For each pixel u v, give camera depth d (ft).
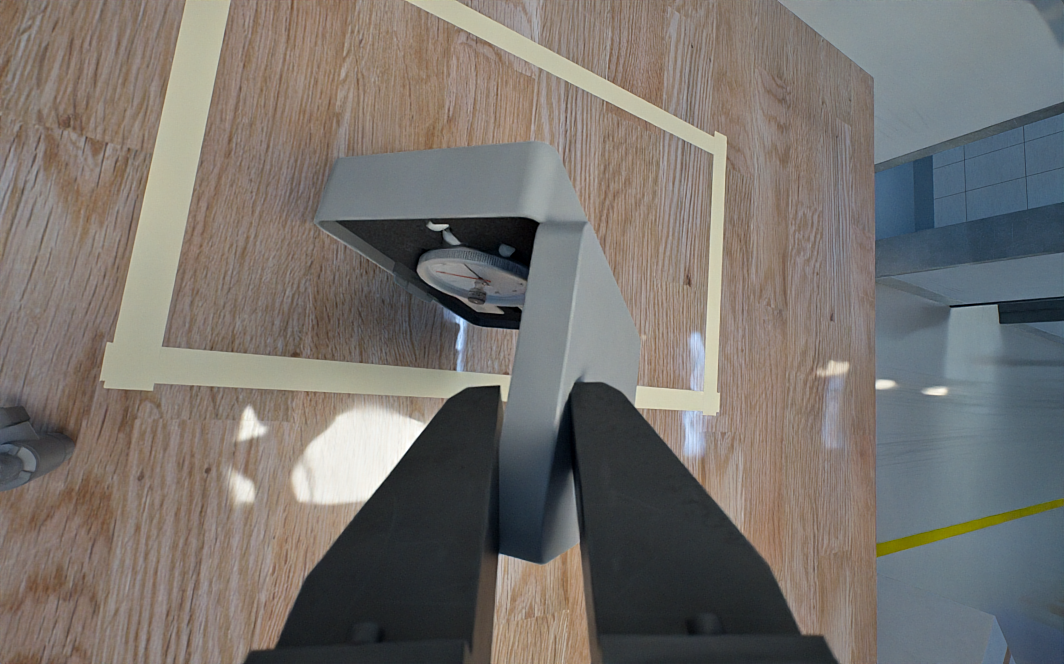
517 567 1.299
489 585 0.310
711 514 0.303
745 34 2.009
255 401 1.006
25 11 0.860
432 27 1.270
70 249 0.871
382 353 1.149
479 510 0.313
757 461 1.869
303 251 1.073
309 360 1.064
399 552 0.289
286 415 1.034
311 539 1.044
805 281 2.127
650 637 0.221
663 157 1.701
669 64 1.749
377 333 1.146
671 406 1.643
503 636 1.265
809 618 1.983
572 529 0.460
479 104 1.329
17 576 0.810
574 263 0.428
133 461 0.898
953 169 8.888
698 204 1.784
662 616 0.249
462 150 0.522
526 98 1.412
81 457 0.861
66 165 0.875
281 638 0.248
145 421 0.911
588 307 0.468
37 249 0.848
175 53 0.971
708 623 0.227
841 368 2.240
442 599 0.262
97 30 0.910
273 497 1.012
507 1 1.399
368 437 1.120
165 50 0.964
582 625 1.397
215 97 1.003
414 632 0.247
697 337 1.734
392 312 1.167
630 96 1.634
